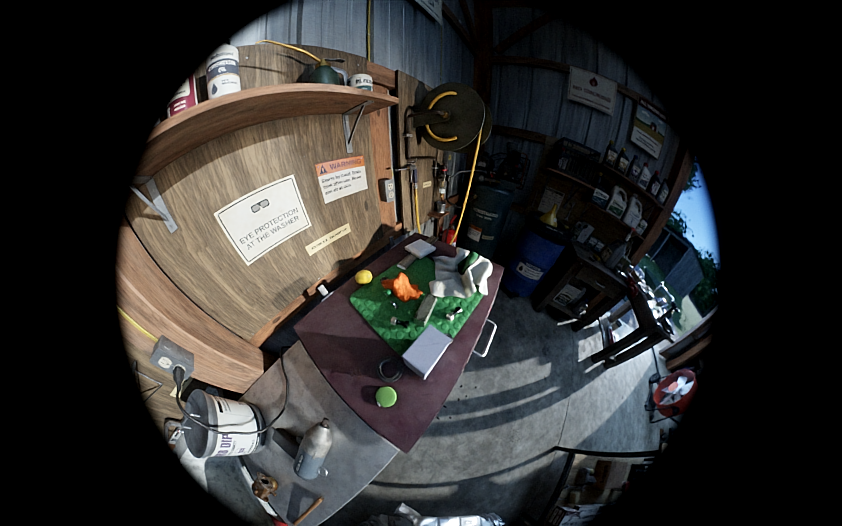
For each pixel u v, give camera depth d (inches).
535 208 47.89
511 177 36.82
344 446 7.73
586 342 39.79
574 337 42.98
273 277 14.04
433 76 16.53
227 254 8.13
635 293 17.62
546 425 22.97
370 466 6.62
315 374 12.71
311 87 4.27
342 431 8.84
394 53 8.61
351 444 8.02
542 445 18.60
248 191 7.95
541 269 44.59
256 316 12.86
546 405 27.77
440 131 19.35
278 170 9.60
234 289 9.64
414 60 11.61
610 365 26.07
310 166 12.34
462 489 14.12
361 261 28.10
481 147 46.02
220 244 7.15
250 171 7.16
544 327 48.98
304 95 4.68
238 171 6.11
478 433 26.33
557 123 23.35
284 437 6.00
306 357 13.97
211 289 7.00
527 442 20.94
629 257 24.21
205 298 6.38
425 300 17.33
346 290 20.20
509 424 26.59
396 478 17.42
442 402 10.66
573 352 38.46
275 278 14.33
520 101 25.36
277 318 16.34
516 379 36.52
